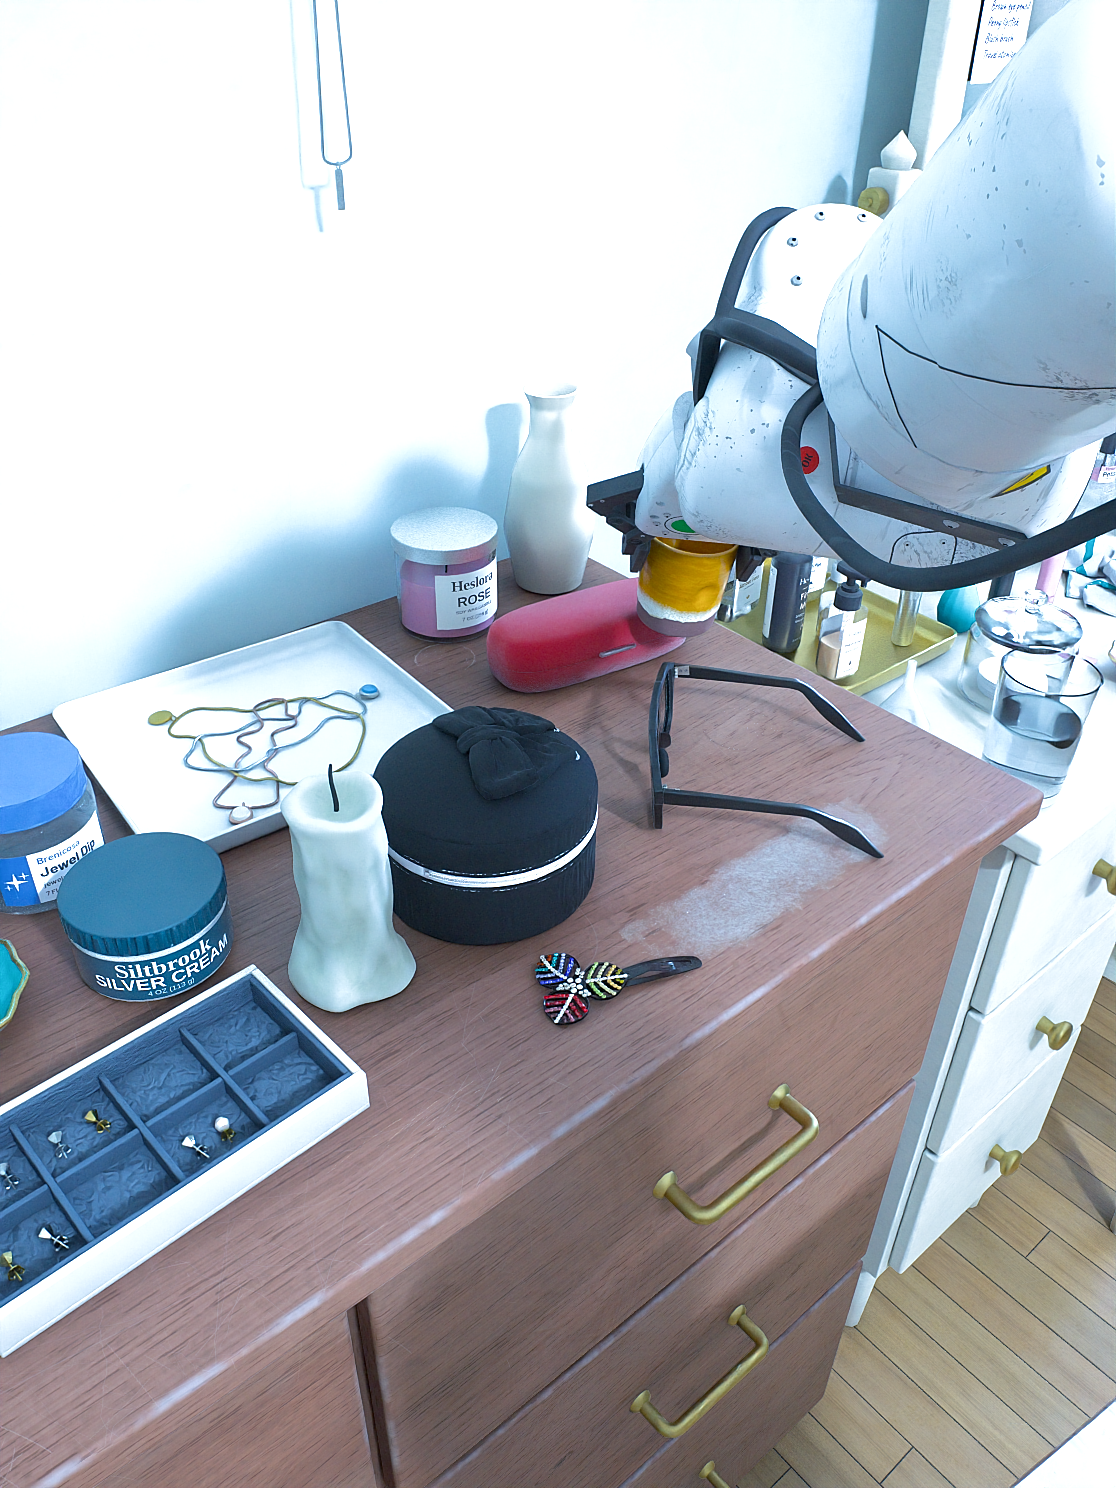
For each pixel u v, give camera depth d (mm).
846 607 978
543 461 874
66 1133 495
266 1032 543
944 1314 1327
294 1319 438
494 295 882
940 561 483
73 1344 426
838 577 1038
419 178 798
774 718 788
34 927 609
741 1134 685
